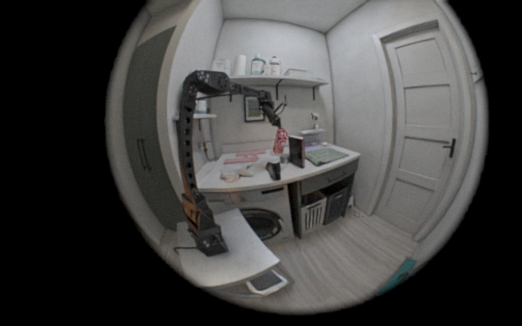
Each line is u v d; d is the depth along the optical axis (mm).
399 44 535
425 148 458
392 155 762
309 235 745
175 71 304
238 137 1026
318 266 347
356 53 983
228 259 93
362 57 925
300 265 375
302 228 736
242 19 895
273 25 1068
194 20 288
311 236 729
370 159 959
